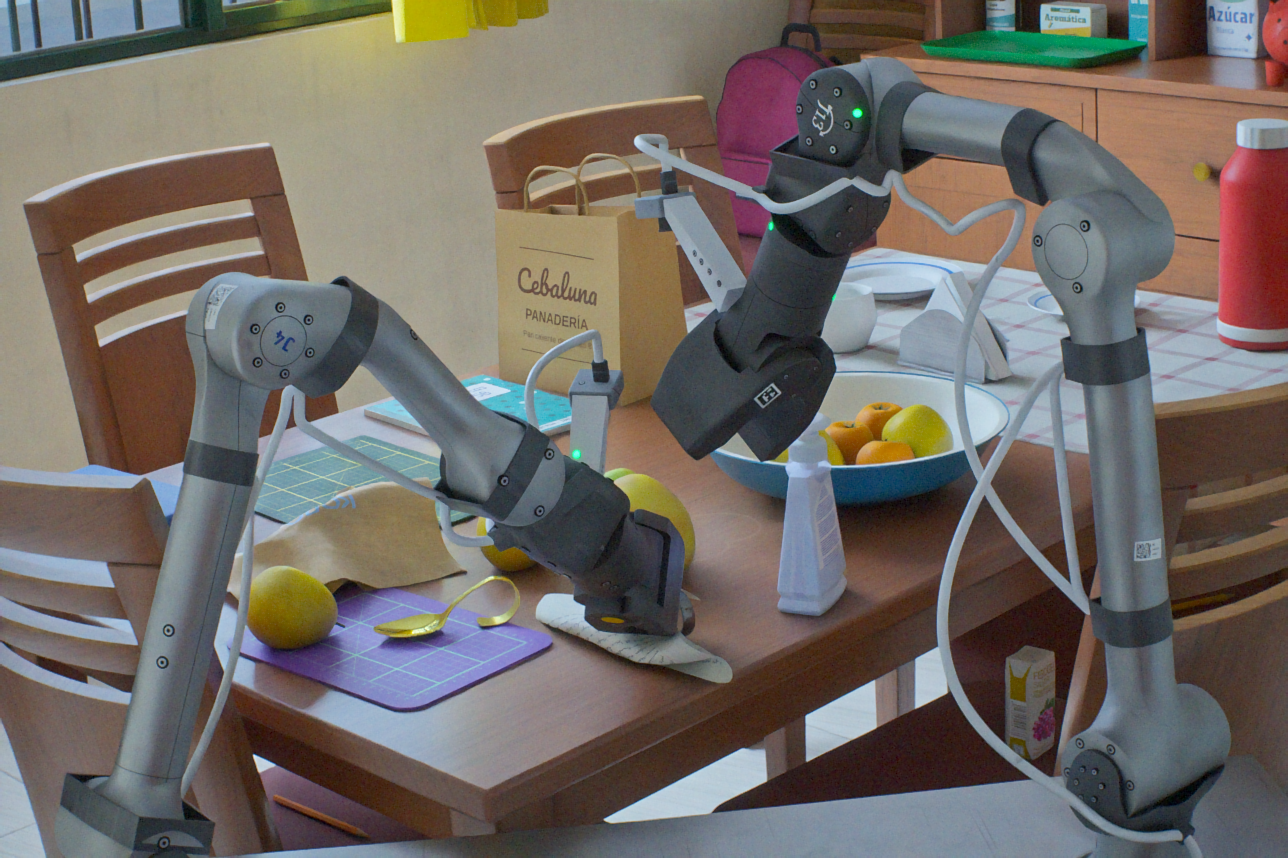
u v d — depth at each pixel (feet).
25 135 11.682
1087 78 12.742
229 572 4.707
